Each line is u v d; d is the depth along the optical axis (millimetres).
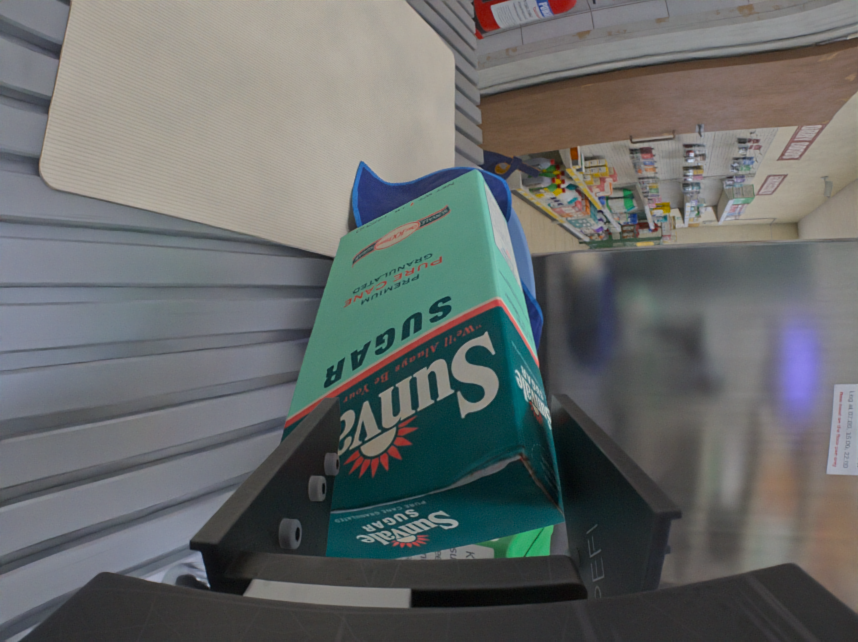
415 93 460
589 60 1633
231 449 269
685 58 1529
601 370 766
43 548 171
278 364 306
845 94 1551
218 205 258
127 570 208
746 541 638
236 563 60
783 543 605
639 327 731
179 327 240
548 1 1298
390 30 417
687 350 693
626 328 742
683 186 3351
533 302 551
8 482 154
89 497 186
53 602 172
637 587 66
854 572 548
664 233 4842
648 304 723
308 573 59
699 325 682
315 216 334
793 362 606
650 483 72
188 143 237
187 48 228
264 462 86
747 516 640
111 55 188
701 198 3966
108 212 200
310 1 316
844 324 562
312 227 331
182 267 241
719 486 666
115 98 193
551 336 808
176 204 233
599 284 762
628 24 1443
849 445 557
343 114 359
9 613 150
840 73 1394
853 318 554
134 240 225
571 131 2336
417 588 56
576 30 1554
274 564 60
